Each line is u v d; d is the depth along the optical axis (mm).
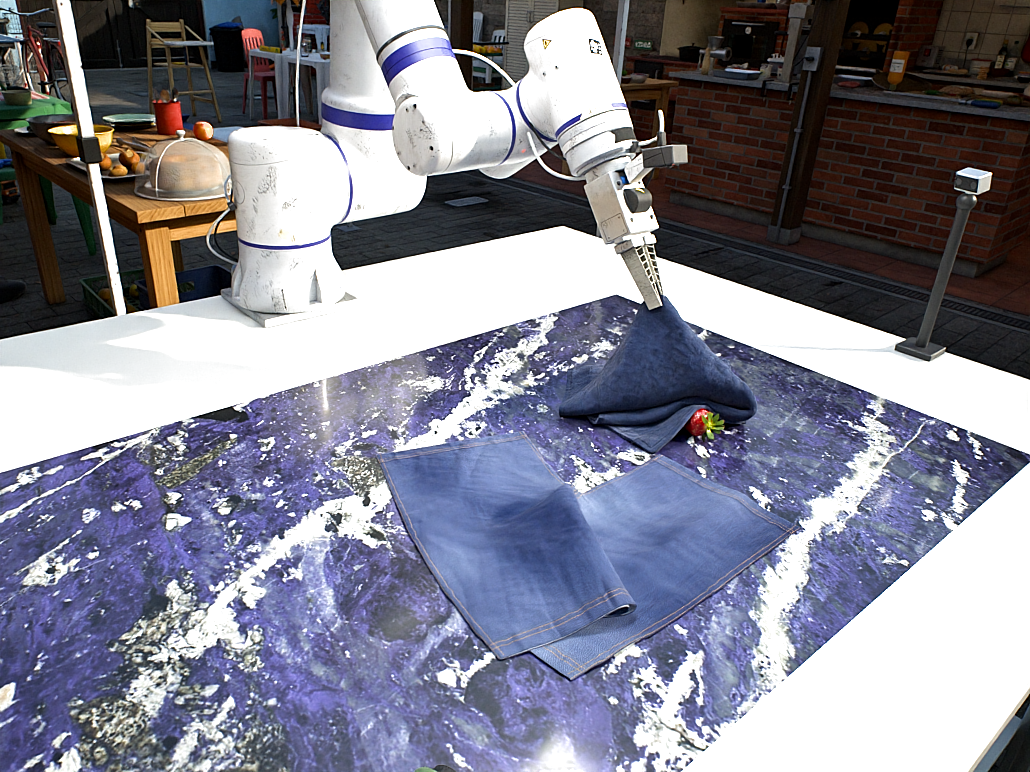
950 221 4424
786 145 4720
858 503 922
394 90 1016
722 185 5421
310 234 1318
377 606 738
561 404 1081
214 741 600
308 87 8727
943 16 6448
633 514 879
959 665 701
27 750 587
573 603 726
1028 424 1117
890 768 603
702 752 609
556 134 1031
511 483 924
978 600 779
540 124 1051
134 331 1285
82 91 1854
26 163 3248
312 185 1290
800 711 648
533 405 1108
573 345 1302
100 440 982
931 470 994
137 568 772
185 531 826
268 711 627
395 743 605
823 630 732
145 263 2414
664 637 716
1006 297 4173
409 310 1416
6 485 887
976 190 1191
